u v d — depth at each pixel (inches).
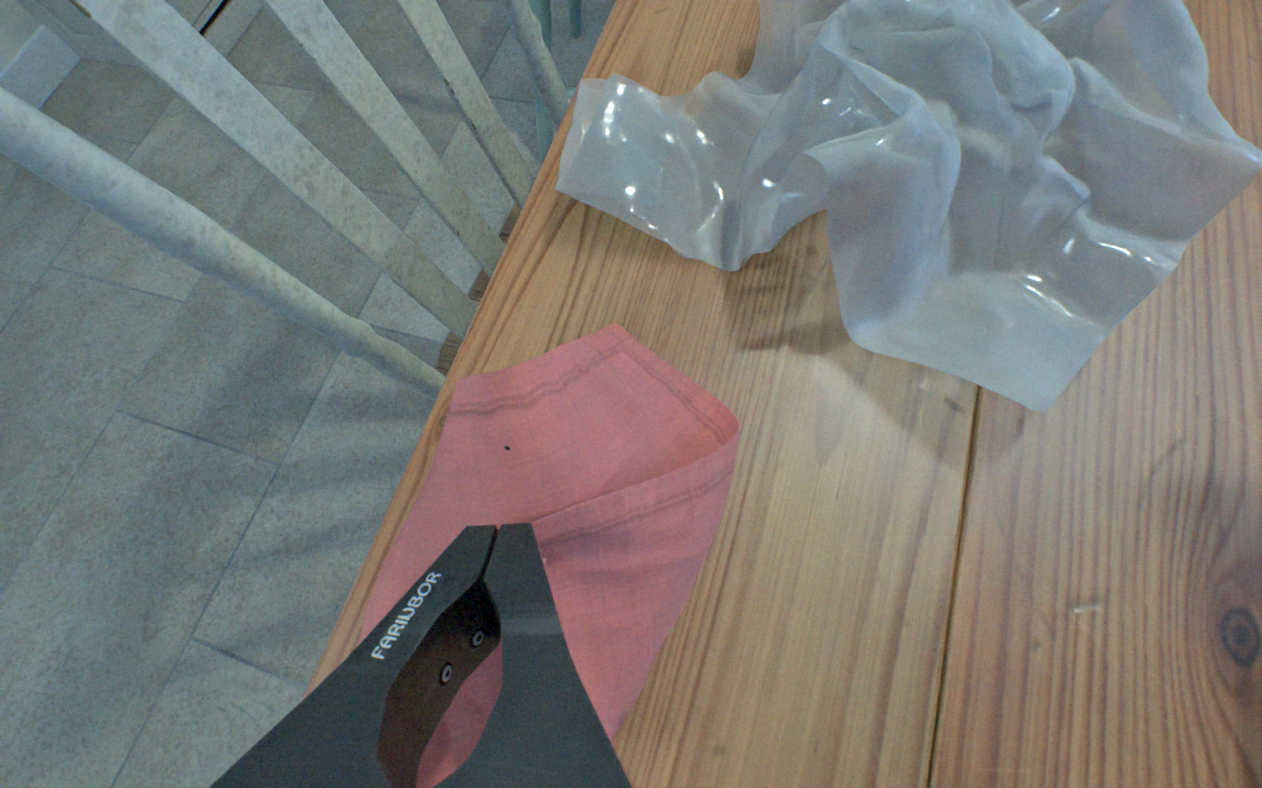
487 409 7.43
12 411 49.89
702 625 8.72
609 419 8.33
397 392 45.38
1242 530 8.21
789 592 8.72
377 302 48.83
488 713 8.61
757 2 13.37
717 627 8.68
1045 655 7.99
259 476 44.35
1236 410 8.80
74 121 63.31
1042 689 7.85
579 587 7.92
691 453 9.53
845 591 8.62
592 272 11.29
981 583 8.42
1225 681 7.61
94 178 11.44
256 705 38.19
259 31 64.67
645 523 7.96
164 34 13.01
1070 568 8.33
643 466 8.68
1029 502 8.72
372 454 43.72
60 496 46.20
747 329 10.40
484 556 6.54
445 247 49.97
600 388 8.72
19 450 48.29
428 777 8.33
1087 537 8.45
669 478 8.05
